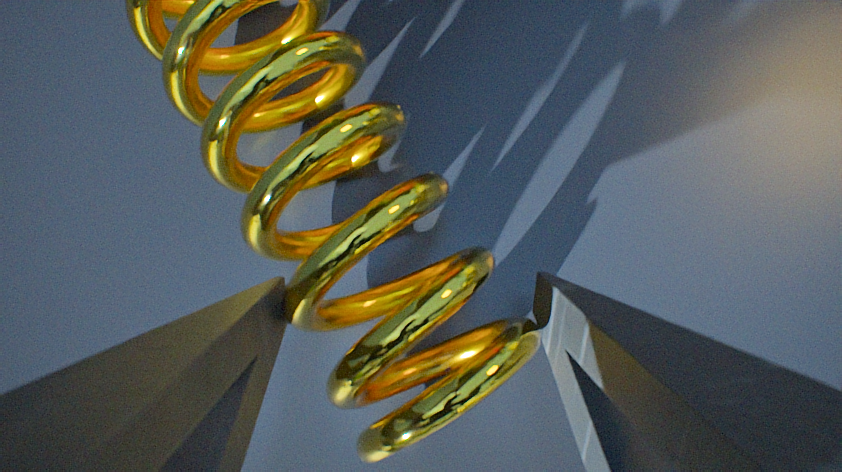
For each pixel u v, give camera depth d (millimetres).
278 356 136
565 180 145
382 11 154
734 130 148
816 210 144
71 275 140
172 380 72
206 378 82
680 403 67
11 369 135
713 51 153
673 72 151
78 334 137
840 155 147
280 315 115
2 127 147
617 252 141
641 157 146
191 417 78
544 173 145
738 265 141
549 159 146
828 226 143
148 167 145
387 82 150
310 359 136
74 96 149
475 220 143
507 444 132
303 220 143
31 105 149
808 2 156
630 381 79
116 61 151
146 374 73
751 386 68
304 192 144
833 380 135
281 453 132
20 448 57
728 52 152
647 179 145
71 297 139
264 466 131
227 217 143
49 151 146
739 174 146
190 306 138
